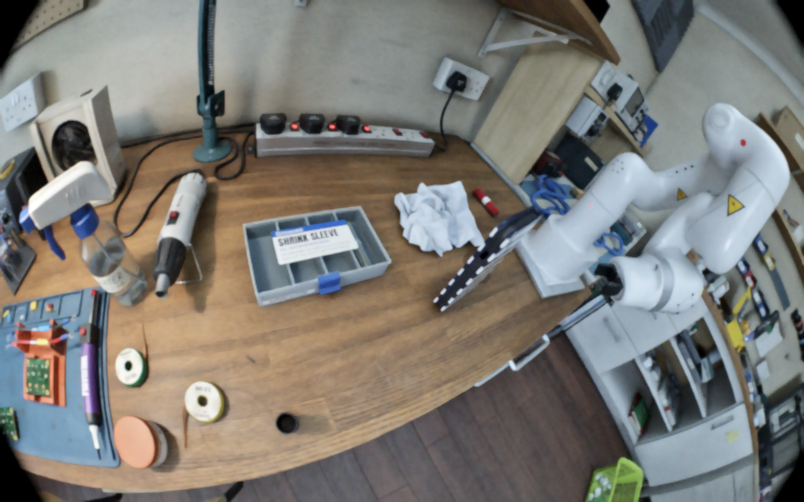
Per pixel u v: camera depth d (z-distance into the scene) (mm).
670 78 847
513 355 336
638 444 881
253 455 163
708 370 703
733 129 125
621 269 255
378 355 277
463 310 359
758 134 87
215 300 242
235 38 317
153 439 109
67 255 153
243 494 481
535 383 1141
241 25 303
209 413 162
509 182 725
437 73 586
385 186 482
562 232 438
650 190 314
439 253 400
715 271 174
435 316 337
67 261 150
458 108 717
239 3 265
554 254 440
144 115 310
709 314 644
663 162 1077
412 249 401
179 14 211
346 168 478
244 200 345
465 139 842
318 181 427
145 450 97
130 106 273
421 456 780
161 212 272
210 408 166
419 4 412
